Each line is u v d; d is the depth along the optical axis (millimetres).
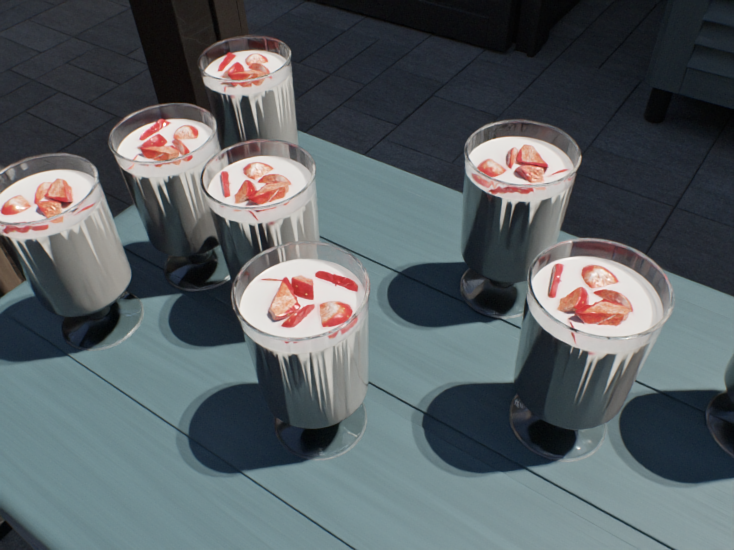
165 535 379
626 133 1338
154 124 455
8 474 409
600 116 1381
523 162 415
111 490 399
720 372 436
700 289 488
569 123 1370
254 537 376
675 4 1158
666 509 376
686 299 482
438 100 1447
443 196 571
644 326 326
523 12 1507
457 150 1322
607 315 325
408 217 551
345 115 1421
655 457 397
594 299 339
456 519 377
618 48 1567
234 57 521
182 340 472
